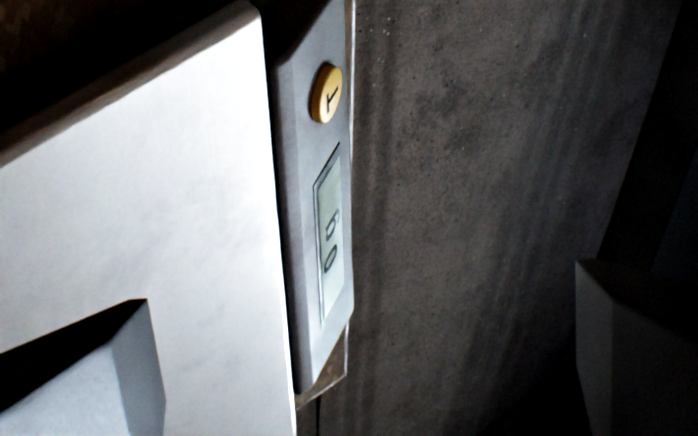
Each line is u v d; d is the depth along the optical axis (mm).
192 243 454
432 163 2363
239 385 517
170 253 448
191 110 422
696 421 72
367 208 2281
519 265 2815
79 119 390
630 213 2475
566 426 2688
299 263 520
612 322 87
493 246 2685
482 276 2714
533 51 2432
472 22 2243
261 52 433
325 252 542
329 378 656
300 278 526
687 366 73
